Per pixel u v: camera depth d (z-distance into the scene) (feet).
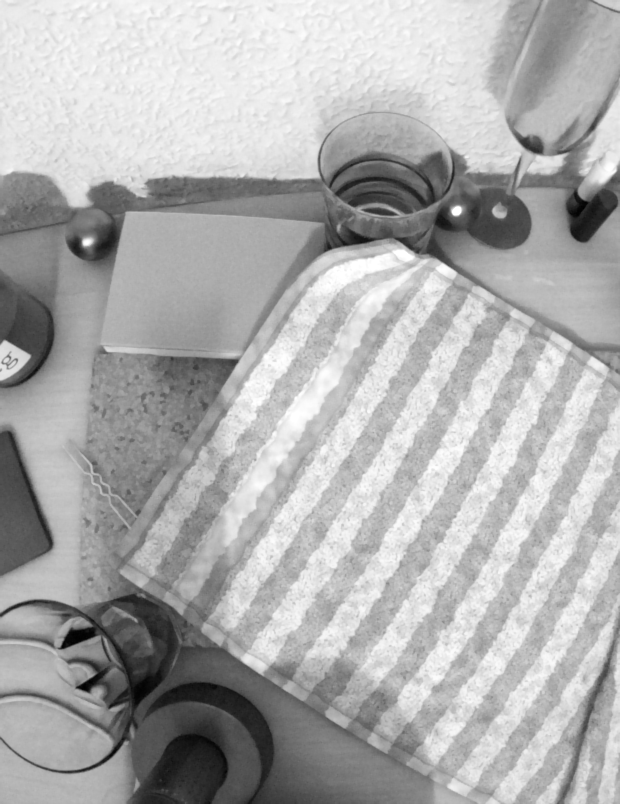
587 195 1.141
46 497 1.173
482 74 0.965
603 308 1.177
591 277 1.195
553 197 1.247
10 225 1.422
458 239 1.237
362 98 1.051
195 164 1.256
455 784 0.967
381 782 0.994
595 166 1.058
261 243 1.172
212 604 1.073
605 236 1.216
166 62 0.913
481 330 1.161
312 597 1.063
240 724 0.950
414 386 1.139
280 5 0.798
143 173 1.270
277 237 1.180
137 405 1.186
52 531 1.155
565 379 1.119
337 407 1.136
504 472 1.088
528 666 1.005
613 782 0.928
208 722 0.953
